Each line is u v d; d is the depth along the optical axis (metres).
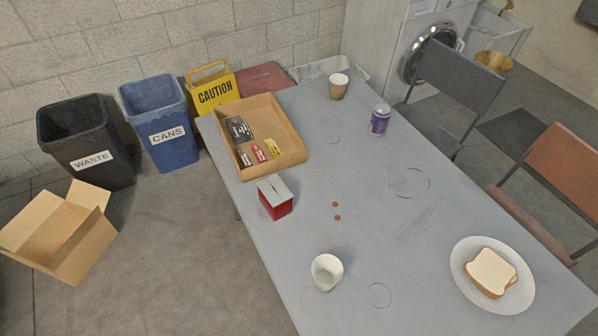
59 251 1.386
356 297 0.852
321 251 0.934
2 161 1.846
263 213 1.013
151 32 1.753
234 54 2.091
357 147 1.195
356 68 2.282
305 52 2.358
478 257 0.890
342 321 0.815
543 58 2.664
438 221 0.999
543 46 2.631
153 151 1.851
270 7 1.983
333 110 1.325
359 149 1.188
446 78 1.531
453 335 0.795
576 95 2.547
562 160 1.170
